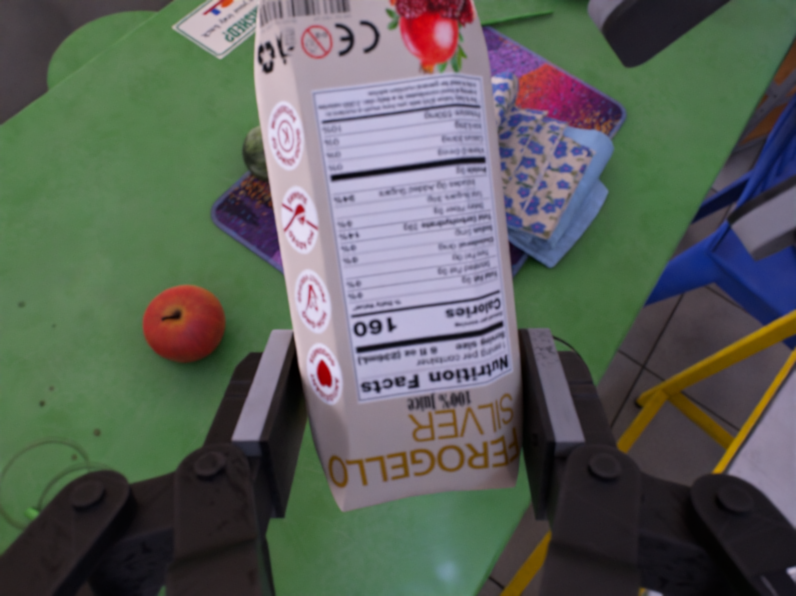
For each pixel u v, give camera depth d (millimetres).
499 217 118
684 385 1171
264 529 109
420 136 108
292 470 125
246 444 107
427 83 107
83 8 1455
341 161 108
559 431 106
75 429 496
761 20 803
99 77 649
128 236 574
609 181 662
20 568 85
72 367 517
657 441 1324
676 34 112
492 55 720
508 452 121
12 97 1434
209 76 665
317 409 121
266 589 84
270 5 107
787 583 79
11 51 1364
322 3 107
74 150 607
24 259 553
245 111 650
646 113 711
